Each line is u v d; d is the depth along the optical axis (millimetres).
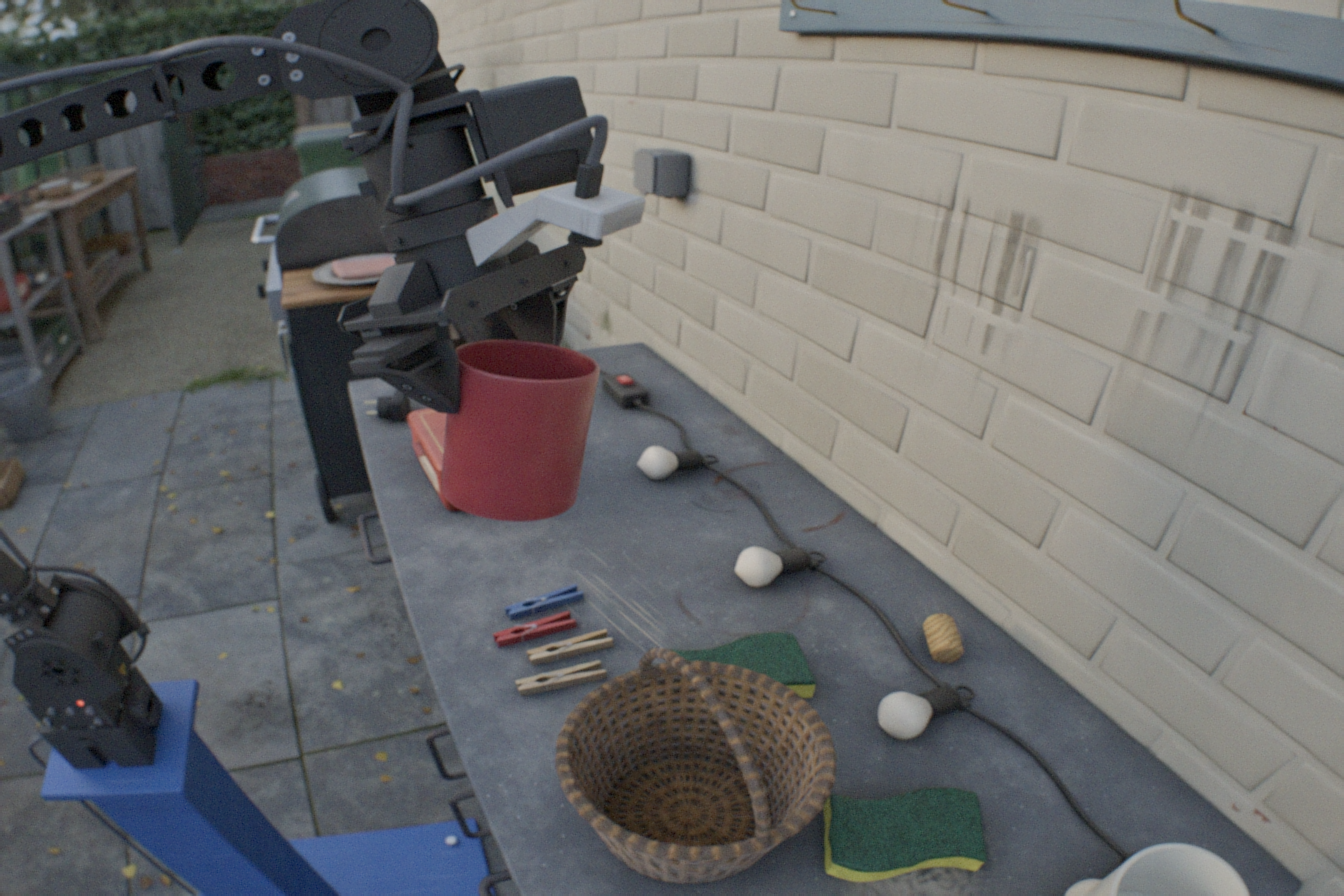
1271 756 419
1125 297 490
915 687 601
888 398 768
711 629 663
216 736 1315
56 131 272
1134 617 535
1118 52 426
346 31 289
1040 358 578
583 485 872
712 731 513
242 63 291
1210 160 396
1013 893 410
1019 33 472
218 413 2628
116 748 479
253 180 7011
